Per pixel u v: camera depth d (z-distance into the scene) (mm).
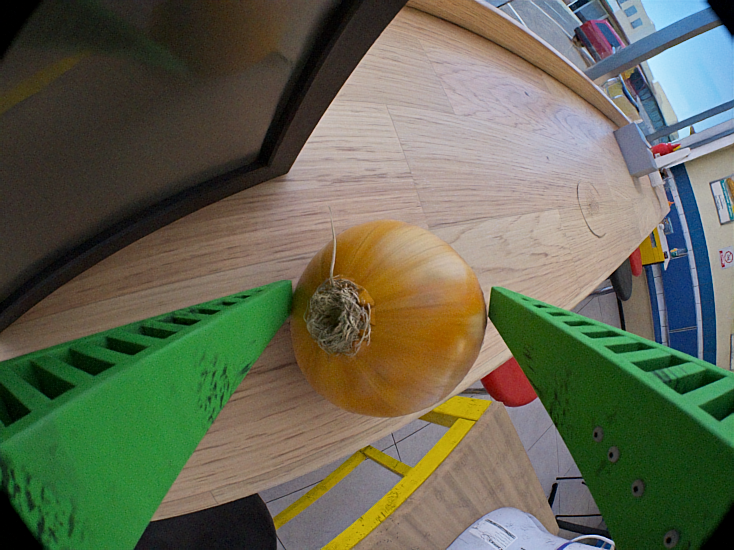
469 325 89
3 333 62
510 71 315
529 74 351
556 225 274
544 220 261
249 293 86
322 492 859
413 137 195
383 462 850
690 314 2165
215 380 57
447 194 199
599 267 321
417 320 84
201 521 282
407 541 238
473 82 255
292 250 141
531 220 248
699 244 2017
